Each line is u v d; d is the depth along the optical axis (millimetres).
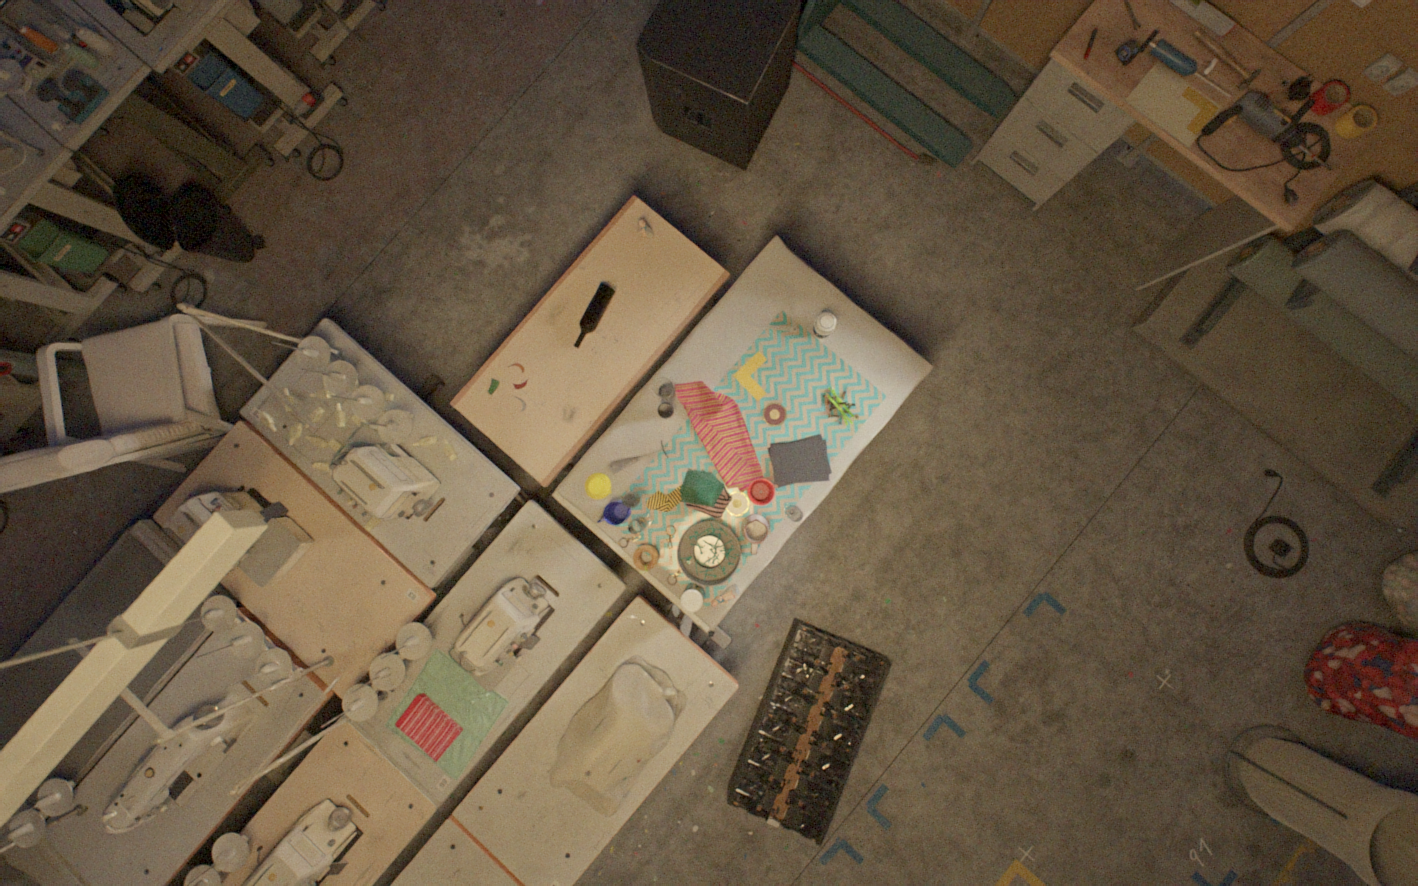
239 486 2277
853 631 2895
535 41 3201
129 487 3081
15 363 2648
